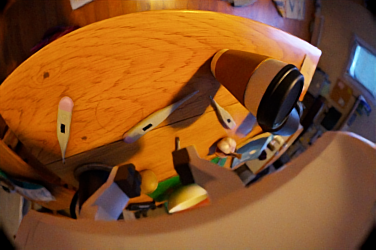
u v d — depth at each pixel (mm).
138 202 366
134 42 101
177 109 180
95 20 446
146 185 210
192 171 63
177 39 117
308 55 258
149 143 200
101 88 113
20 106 60
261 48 170
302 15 919
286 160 2038
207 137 266
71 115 105
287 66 73
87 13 392
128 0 456
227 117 233
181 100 165
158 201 418
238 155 257
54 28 292
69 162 145
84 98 109
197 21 111
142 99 146
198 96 182
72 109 103
